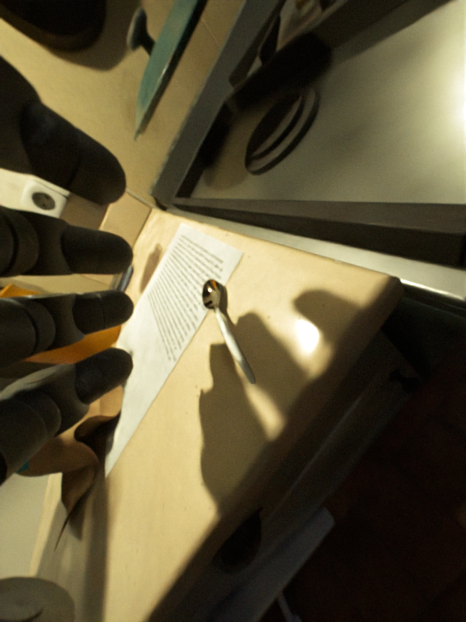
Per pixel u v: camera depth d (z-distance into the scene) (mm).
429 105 145
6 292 281
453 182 119
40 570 260
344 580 667
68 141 59
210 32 475
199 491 124
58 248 81
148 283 349
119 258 102
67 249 83
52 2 338
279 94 327
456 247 92
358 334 98
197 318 192
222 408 133
